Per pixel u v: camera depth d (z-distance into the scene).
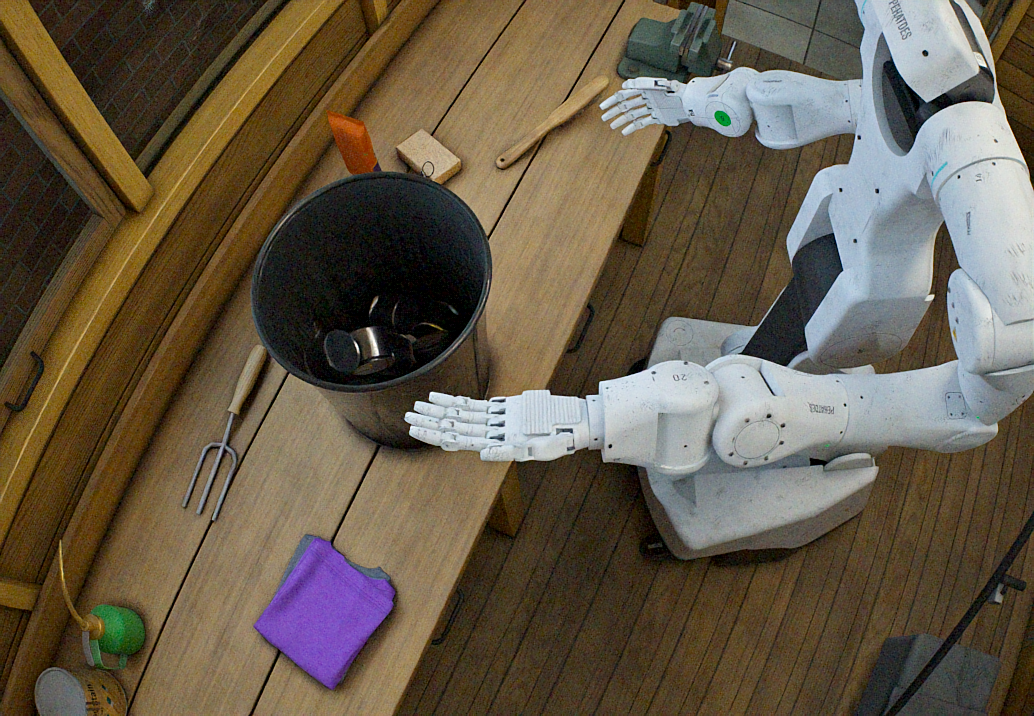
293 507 1.080
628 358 2.099
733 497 1.568
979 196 0.518
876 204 0.732
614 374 2.082
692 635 1.814
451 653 1.812
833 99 0.915
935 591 1.818
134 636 0.966
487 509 1.076
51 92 0.673
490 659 1.805
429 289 1.139
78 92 0.716
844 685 1.739
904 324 0.900
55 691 0.845
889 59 0.654
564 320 1.182
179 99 2.196
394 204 0.944
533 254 1.227
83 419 1.000
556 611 1.849
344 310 1.106
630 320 2.141
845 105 0.909
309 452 1.111
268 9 1.076
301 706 0.968
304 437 1.120
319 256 0.974
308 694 0.975
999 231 0.503
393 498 1.083
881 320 0.886
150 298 1.072
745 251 2.220
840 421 0.725
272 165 1.263
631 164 1.292
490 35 1.423
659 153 1.794
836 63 2.539
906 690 1.310
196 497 1.086
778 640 1.798
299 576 1.011
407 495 1.085
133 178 0.884
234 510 1.078
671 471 0.732
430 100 1.359
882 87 0.668
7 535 0.877
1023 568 1.820
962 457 1.959
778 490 1.570
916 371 0.758
